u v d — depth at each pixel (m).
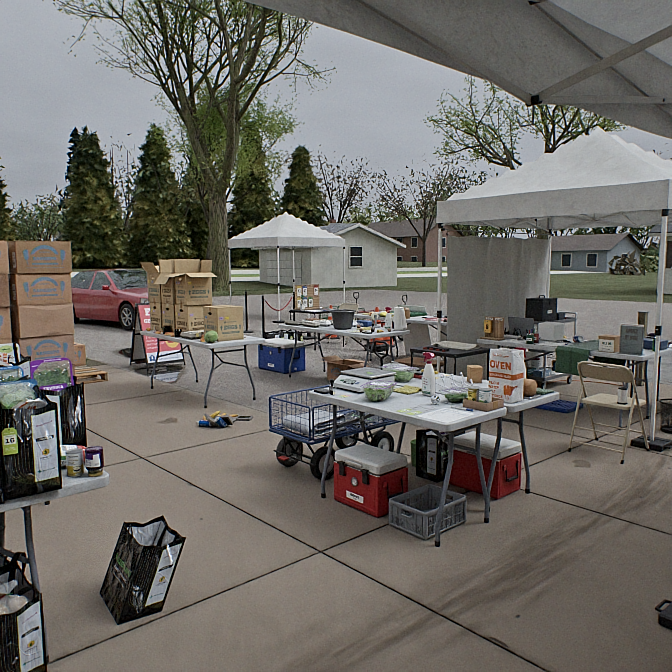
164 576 2.908
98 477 2.573
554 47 1.627
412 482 4.589
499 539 3.643
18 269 5.866
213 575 3.244
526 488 4.356
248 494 4.370
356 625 2.791
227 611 2.909
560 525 3.830
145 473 4.818
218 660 2.551
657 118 2.097
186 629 2.768
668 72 2.115
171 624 2.807
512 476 4.332
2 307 5.816
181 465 5.003
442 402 3.898
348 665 2.515
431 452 4.599
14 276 5.895
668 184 5.147
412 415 3.578
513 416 6.511
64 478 2.563
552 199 5.920
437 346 6.633
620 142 6.604
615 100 1.790
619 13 1.723
